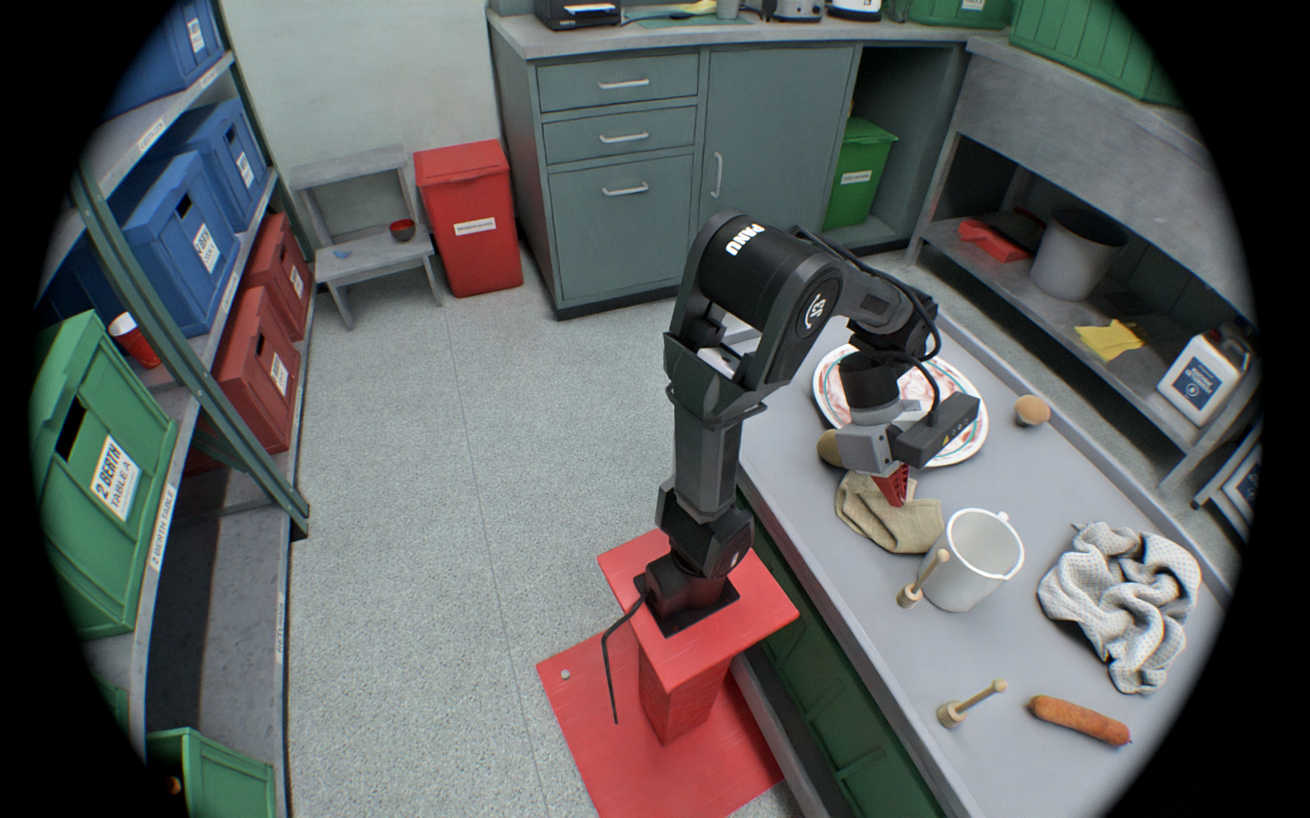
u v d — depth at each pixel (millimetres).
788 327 306
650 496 1410
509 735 1013
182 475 1268
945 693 506
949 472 700
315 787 922
